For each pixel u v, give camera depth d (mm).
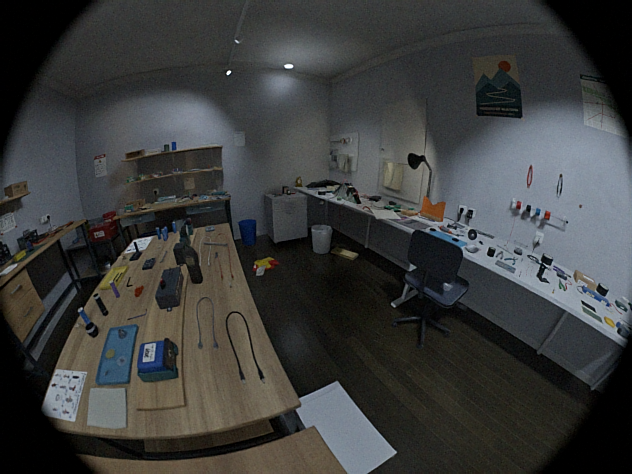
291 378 971
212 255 817
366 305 1619
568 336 538
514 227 1050
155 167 1952
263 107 2392
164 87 1600
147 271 638
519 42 462
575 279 497
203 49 1325
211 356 358
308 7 914
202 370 318
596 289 346
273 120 2537
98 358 229
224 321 469
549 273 637
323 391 609
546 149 681
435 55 1188
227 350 383
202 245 909
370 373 1001
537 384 529
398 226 1367
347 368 1046
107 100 1190
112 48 584
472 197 1356
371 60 1818
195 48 1256
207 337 408
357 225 2881
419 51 1307
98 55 532
